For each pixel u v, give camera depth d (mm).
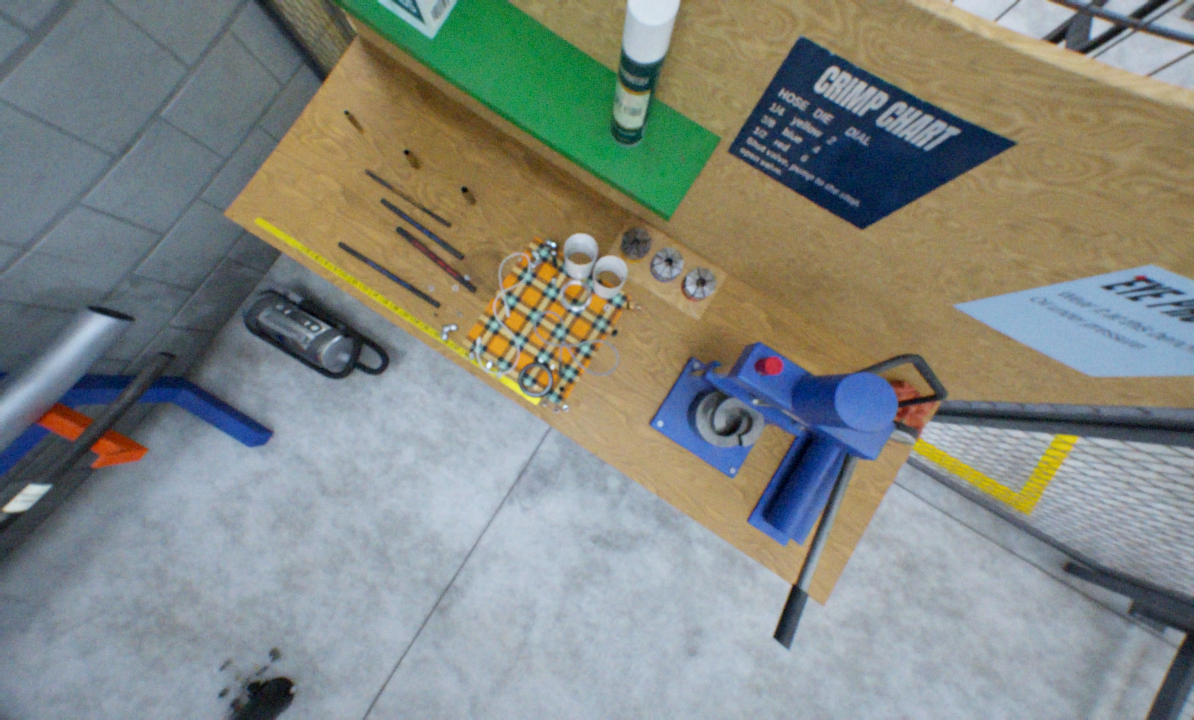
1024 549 1788
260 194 1011
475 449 1803
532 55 643
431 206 1013
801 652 1739
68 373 1267
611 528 1776
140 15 1174
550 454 1804
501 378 974
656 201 623
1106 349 623
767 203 704
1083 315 588
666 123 634
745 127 591
